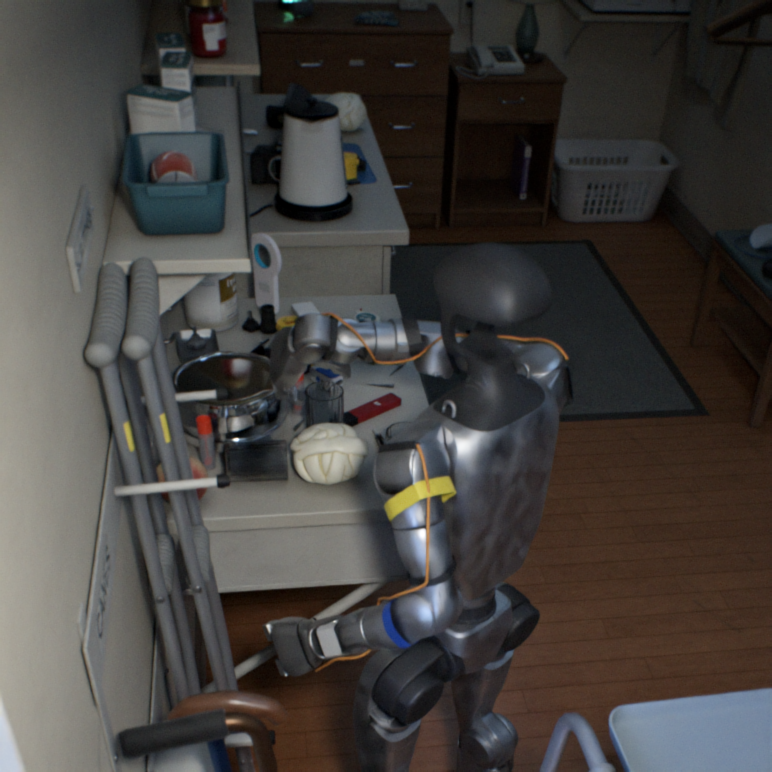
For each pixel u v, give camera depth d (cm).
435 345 148.8
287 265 232.4
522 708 243.9
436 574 126.9
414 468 122.3
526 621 165.6
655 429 341.0
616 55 465.0
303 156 224.0
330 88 414.0
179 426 139.4
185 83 162.8
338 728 236.7
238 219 144.0
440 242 450.6
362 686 157.1
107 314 118.6
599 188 462.8
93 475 114.3
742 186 413.2
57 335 98.9
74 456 103.5
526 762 231.5
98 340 111.8
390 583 276.2
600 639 263.1
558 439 333.8
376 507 164.6
